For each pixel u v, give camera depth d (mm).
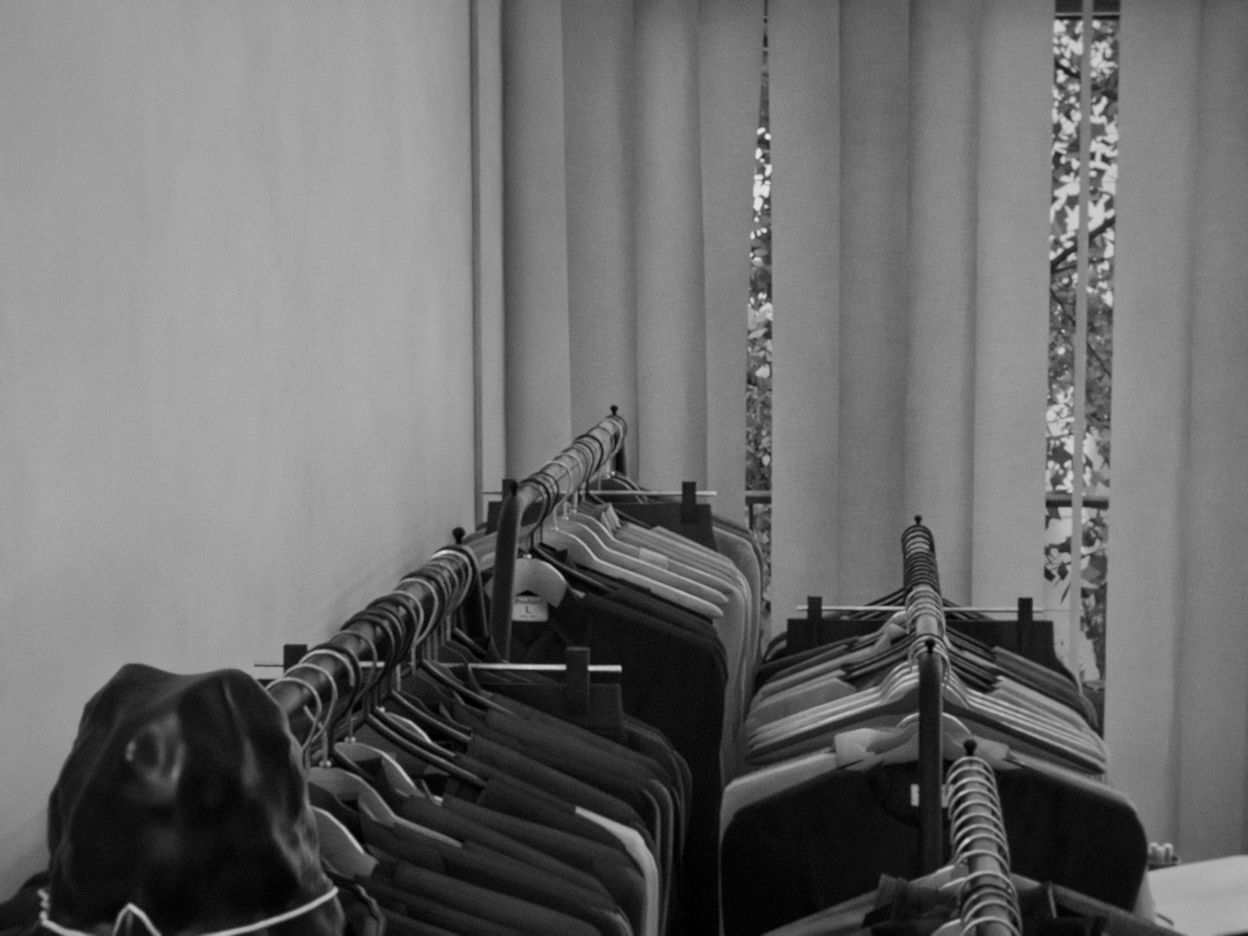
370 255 2987
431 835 1730
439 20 3428
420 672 2130
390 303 3110
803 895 2529
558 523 3055
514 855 1744
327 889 1377
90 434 1941
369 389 2989
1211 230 3712
